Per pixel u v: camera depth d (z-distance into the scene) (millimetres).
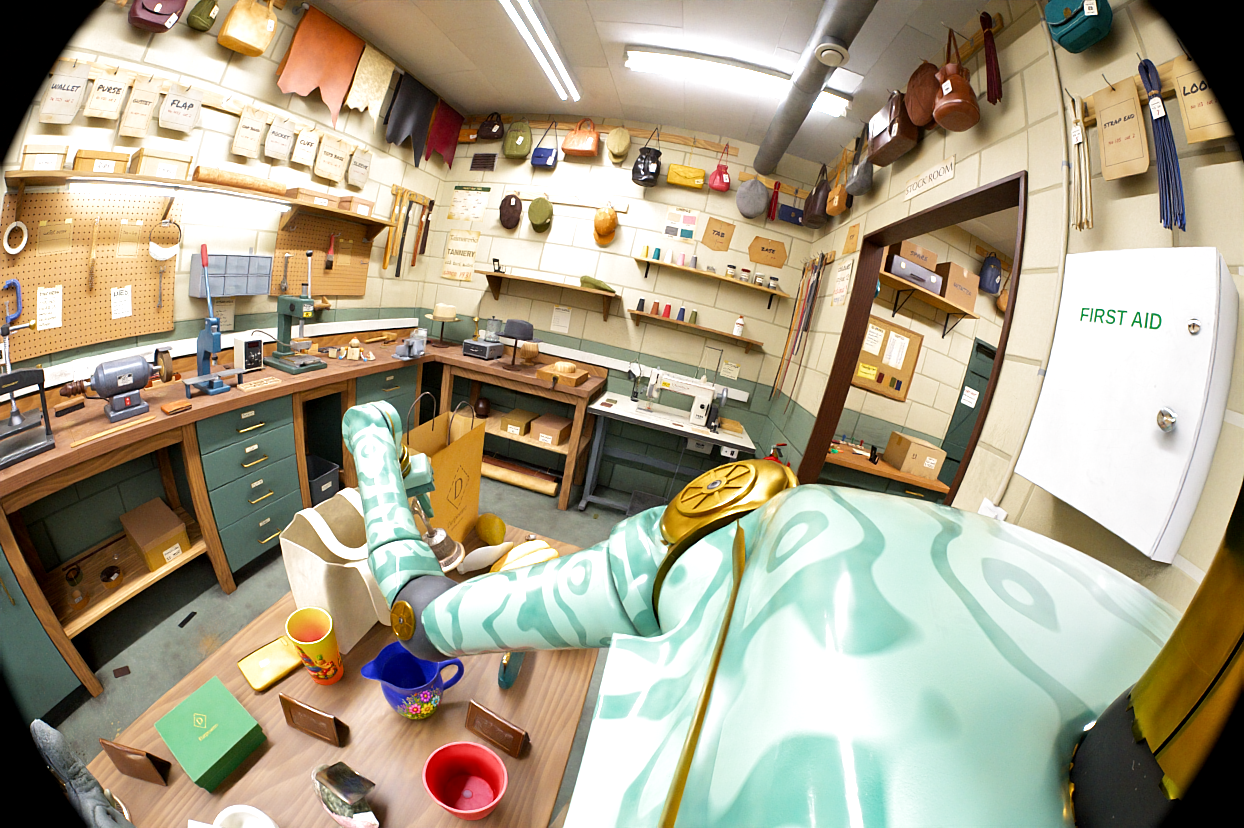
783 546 102
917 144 1044
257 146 1010
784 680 54
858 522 96
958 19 541
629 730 111
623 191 2527
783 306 2582
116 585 514
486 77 1871
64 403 384
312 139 1305
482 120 2464
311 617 451
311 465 1844
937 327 2403
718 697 77
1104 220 304
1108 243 306
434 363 3080
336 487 1830
